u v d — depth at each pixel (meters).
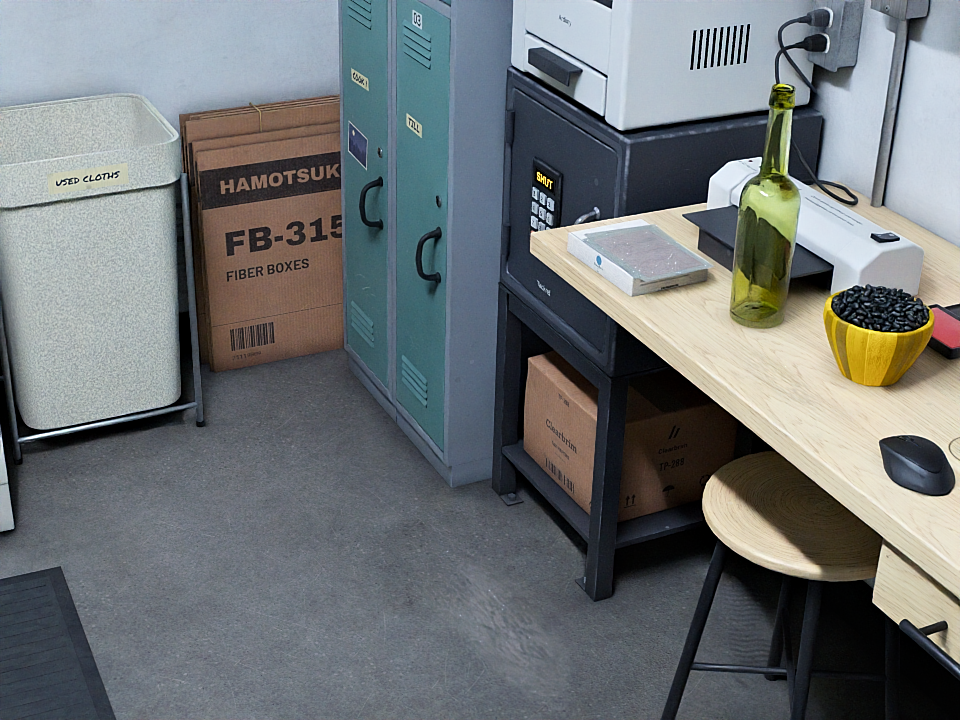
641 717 2.384
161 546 2.760
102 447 3.057
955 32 2.117
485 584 2.684
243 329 3.334
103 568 2.696
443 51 2.591
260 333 3.356
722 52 2.283
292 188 3.260
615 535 2.596
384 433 3.134
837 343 1.789
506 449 2.874
